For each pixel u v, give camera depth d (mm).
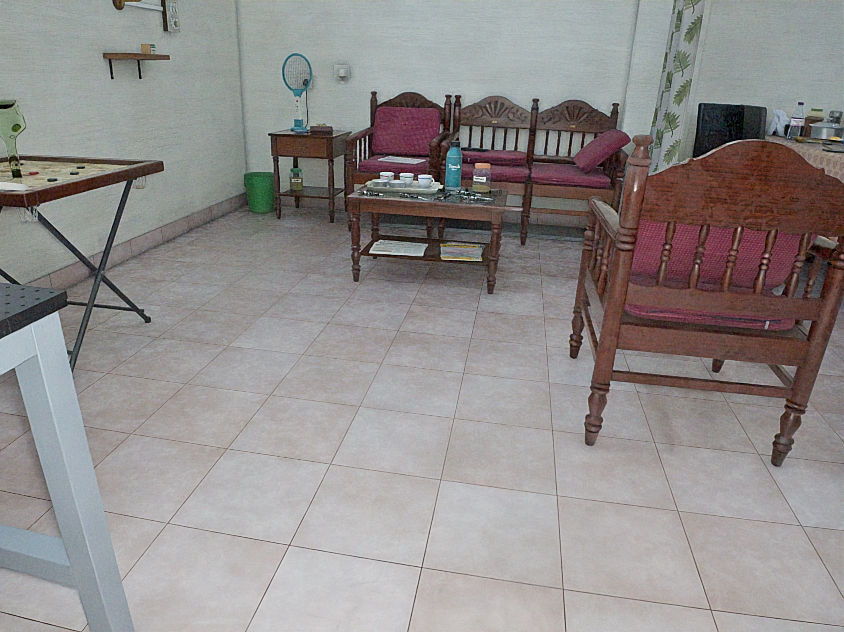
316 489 1468
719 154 1333
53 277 2633
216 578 1192
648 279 1683
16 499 1377
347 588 1184
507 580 1218
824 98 3626
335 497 1443
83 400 1809
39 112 2457
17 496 1387
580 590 1198
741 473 1580
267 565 1232
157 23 3195
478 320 2532
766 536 1354
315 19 3994
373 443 1662
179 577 1189
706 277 1626
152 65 3198
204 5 3644
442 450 1643
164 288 2761
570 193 3525
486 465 1585
